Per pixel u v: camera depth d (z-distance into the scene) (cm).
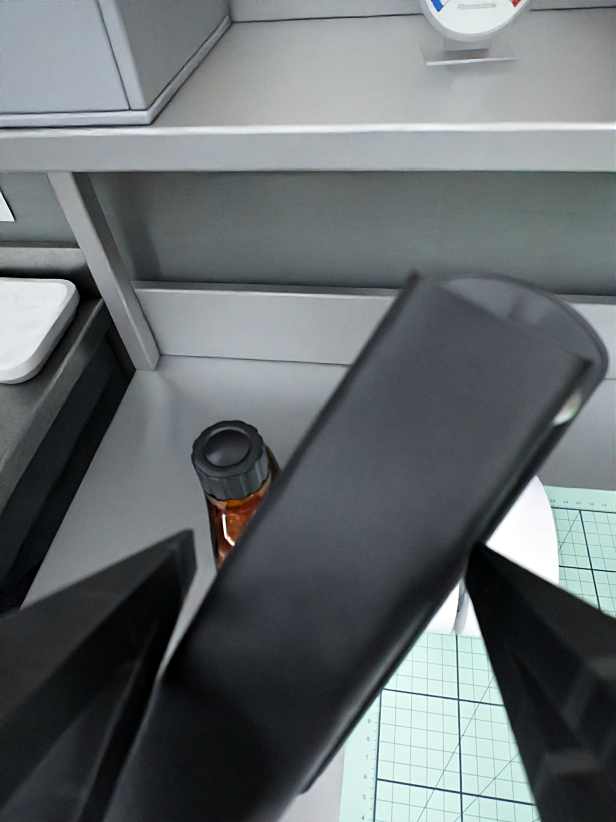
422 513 7.0
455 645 36.0
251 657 7.7
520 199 42.0
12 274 54.4
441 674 34.9
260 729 7.6
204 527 43.6
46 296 53.6
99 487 46.9
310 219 46.1
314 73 25.9
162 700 8.4
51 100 22.8
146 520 44.4
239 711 7.7
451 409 7.1
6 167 25.3
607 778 6.7
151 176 45.2
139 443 49.8
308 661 7.3
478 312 7.2
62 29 20.6
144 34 21.9
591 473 44.2
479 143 21.4
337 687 7.2
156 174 45.0
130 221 49.0
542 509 30.5
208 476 21.5
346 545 7.3
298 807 31.1
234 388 53.6
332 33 30.0
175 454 48.7
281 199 45.1
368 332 50.6
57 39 20.9
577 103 21.5
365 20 31.2
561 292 48.1
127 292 49.2
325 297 48.1
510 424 6.9
